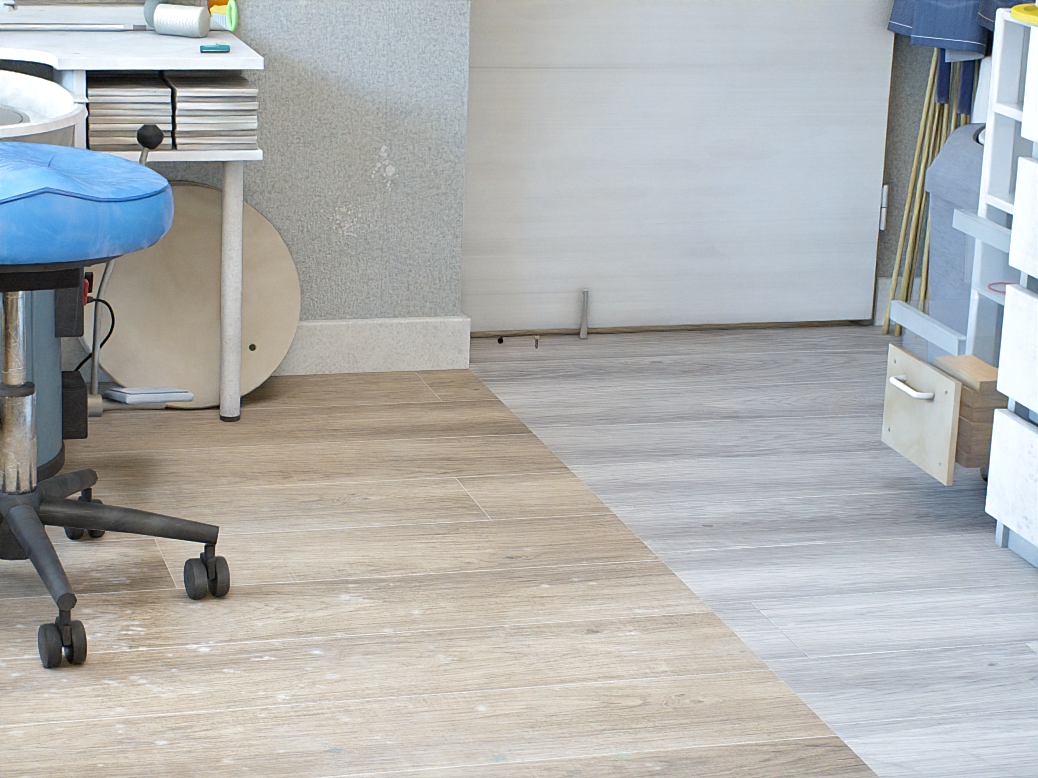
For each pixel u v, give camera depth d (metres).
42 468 3.330
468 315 4.302
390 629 2.975
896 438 3.521
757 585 3.180
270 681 2.805
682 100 4.308
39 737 2.631
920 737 2.731
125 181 2.863
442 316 4.112
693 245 4.386
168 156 3.612
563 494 3.505
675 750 2.667
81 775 2.545
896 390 3.516
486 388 4.022
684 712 2.768
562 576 3.179
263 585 3.102
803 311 4.480
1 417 2.938
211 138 3.627
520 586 3.137
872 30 4.373
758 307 4.453
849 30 4.361
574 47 4.228
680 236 4.374
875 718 2.777
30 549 2.876
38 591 3.049
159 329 3.832
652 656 2.926
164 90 3.592
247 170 3.955
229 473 3.535
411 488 3.503
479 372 4.119
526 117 4.237
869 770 2.637
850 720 2.768
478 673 2.853
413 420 3.829
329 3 3.921
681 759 2.645
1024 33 3.469
